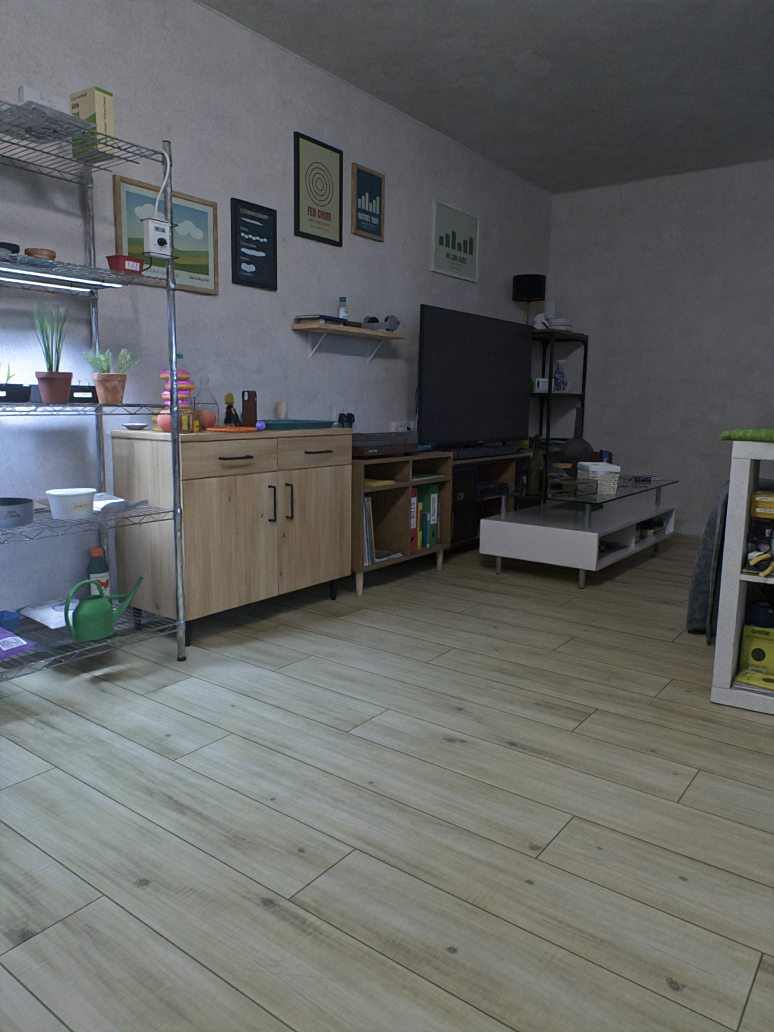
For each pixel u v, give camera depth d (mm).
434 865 1417
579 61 3257
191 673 2377
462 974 1149
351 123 3573
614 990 1122
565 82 3474
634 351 5144
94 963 1160
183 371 2637
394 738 1944
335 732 1973
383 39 3085
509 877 1384
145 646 2626
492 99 3683
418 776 1750
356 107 3590
